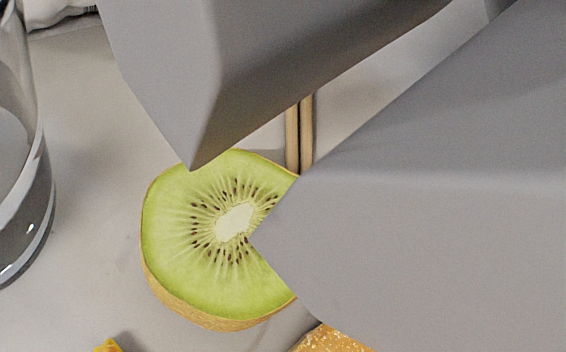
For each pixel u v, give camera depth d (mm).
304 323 151
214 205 127
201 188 129
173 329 138
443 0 72
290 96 54
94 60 182
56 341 125
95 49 185
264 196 134
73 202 149
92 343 128
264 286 119
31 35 179
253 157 141
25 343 121
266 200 134
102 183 156
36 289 131
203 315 110
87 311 133
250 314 113
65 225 145
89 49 184
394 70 226
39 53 176
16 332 121
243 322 113
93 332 130
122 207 154
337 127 197
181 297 109
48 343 123
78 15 191
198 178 130
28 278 131
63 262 138
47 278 134
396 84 221
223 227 124
